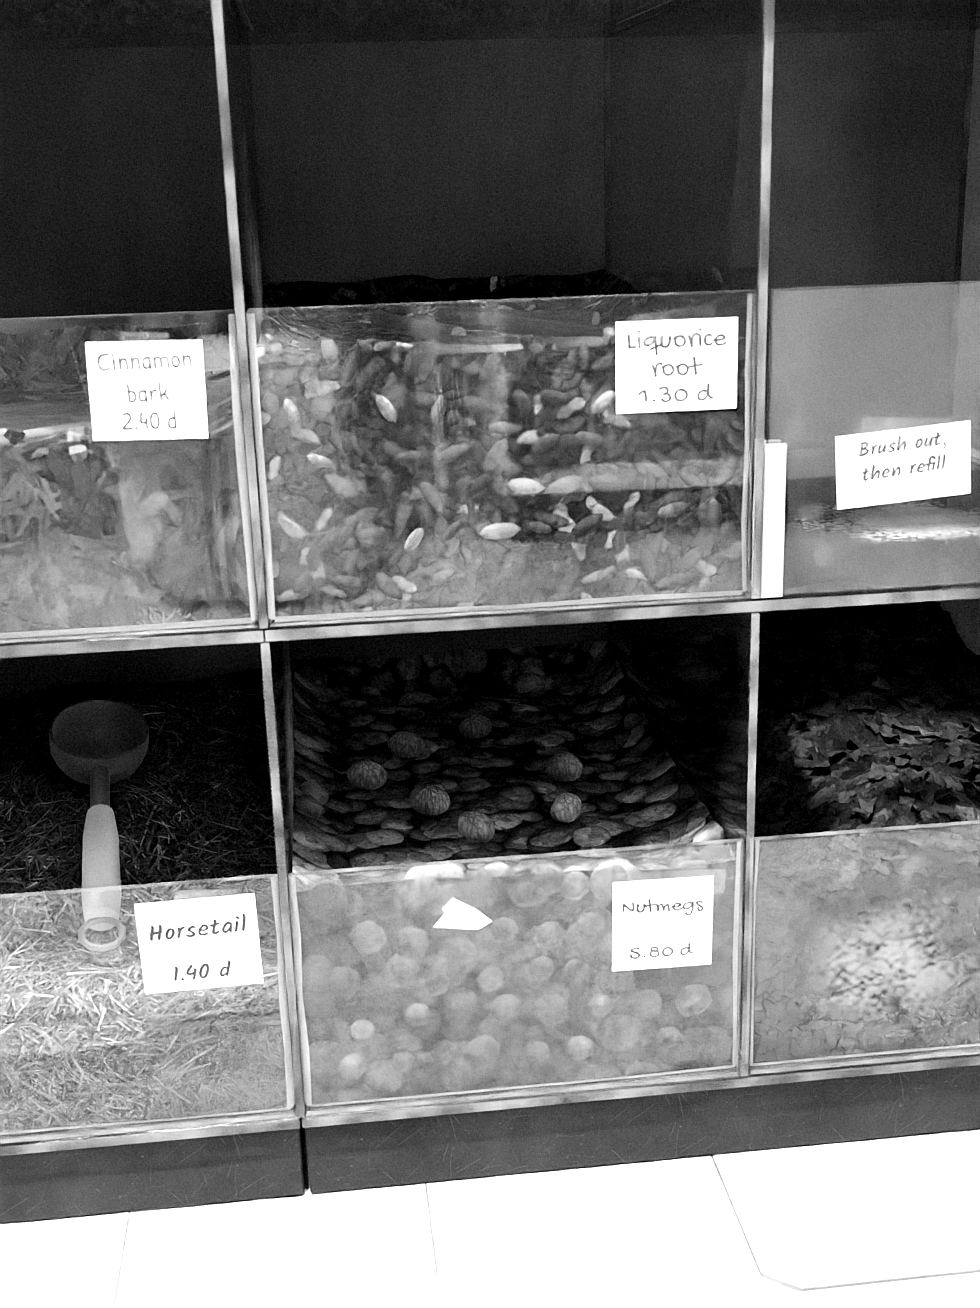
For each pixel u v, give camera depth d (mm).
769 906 958
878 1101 972
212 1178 932
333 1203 937
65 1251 902
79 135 1141
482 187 1185
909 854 959
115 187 1154
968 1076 974
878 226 1229
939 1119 981
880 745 1056
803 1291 855
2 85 1125
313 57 1144
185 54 1133
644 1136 959
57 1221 928
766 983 939
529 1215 921
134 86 1135
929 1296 847
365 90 1155
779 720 1103
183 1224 922
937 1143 976
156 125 1145
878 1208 918
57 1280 878
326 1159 937
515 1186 947
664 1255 884
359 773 1057
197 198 1163
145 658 1263
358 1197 941
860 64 1191
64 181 1149
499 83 1164
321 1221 921
